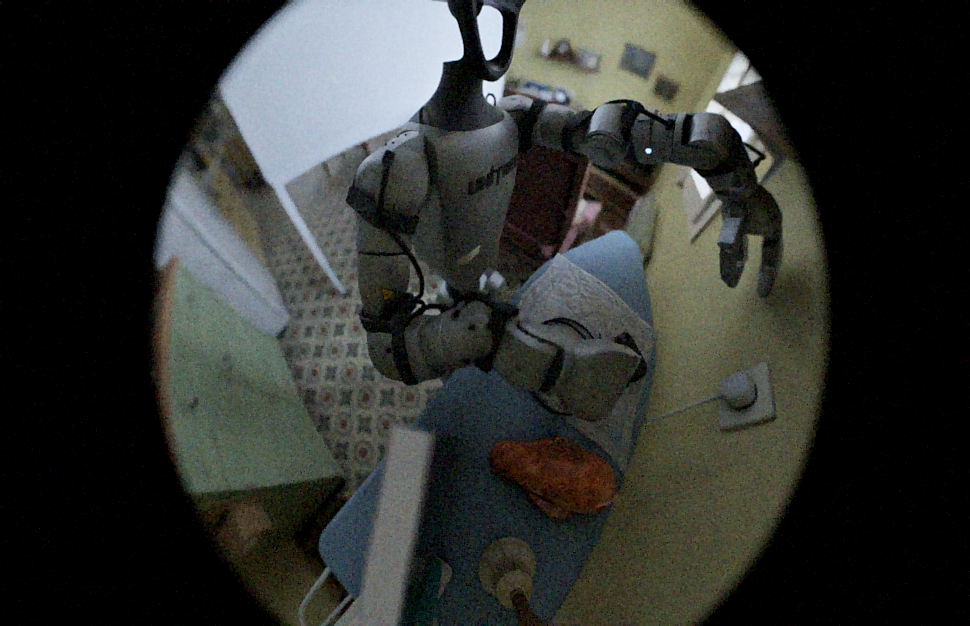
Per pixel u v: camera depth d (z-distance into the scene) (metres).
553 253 1.054
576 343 0.200
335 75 0.548
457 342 0.191
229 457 0.293
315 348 1.141
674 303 0.470
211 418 0.299
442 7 0.632
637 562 0.166
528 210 0.995
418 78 0.855
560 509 0.204
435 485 0.111
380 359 0.228
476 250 0.350
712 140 0.123
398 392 1.103
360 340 1.214
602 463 0.216
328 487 0.686
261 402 0.570
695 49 0.776
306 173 2.240
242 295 0.776
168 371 0.213
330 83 0.555
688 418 0.244
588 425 0.298
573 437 0.289
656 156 0.191
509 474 0.228
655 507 0.203
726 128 0.112
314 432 0.802
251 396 0.529
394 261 0.206
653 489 0.228
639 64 1.159
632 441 0.288
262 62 0.307
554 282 0.427
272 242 1.546
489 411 0.298
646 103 1.362
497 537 0.217
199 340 0.376
